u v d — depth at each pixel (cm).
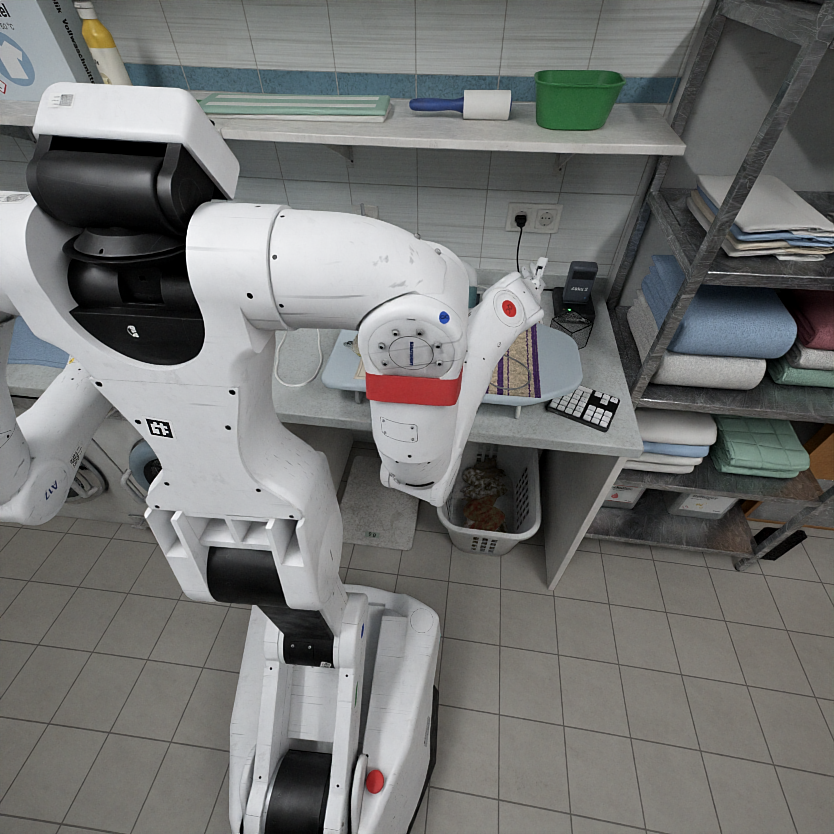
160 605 163.5
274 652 92.9
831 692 144.7
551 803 126.0
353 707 94.3
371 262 32.9
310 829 89.4
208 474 48.9
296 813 90.2
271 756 93.9
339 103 99.9
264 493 50.2
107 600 165.0
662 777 129.9
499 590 166.2
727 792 128.0
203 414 42.8
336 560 70.6
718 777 130.1
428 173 122.1
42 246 35.1
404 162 120.9
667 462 136.0
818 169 110.9
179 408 42.6
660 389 116.7
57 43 98.5
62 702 143.6
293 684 104.2
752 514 181.6
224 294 34.0
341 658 91.9
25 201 34.7
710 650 152.5
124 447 140.1
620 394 107.7
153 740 136.4
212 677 147.5
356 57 105.9
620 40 97.7
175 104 32.6
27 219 33.9
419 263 34.1
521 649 152.5
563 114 89.8
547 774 130.2
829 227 86.1
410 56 104.3
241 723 107.4
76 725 139.4
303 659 93.1
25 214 34.0
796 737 136.7
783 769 131.6
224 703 142.5
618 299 142.9
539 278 85.5
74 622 159.9
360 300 33.9
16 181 141.5
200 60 110.9
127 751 134.8
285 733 101.9
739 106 103.9
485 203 125.8
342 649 91.6
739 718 139.6
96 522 187.0
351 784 98.3
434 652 122.6
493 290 70.5
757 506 177.5
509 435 99.0
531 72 103.5
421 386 39.0
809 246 88.4
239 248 32.7
